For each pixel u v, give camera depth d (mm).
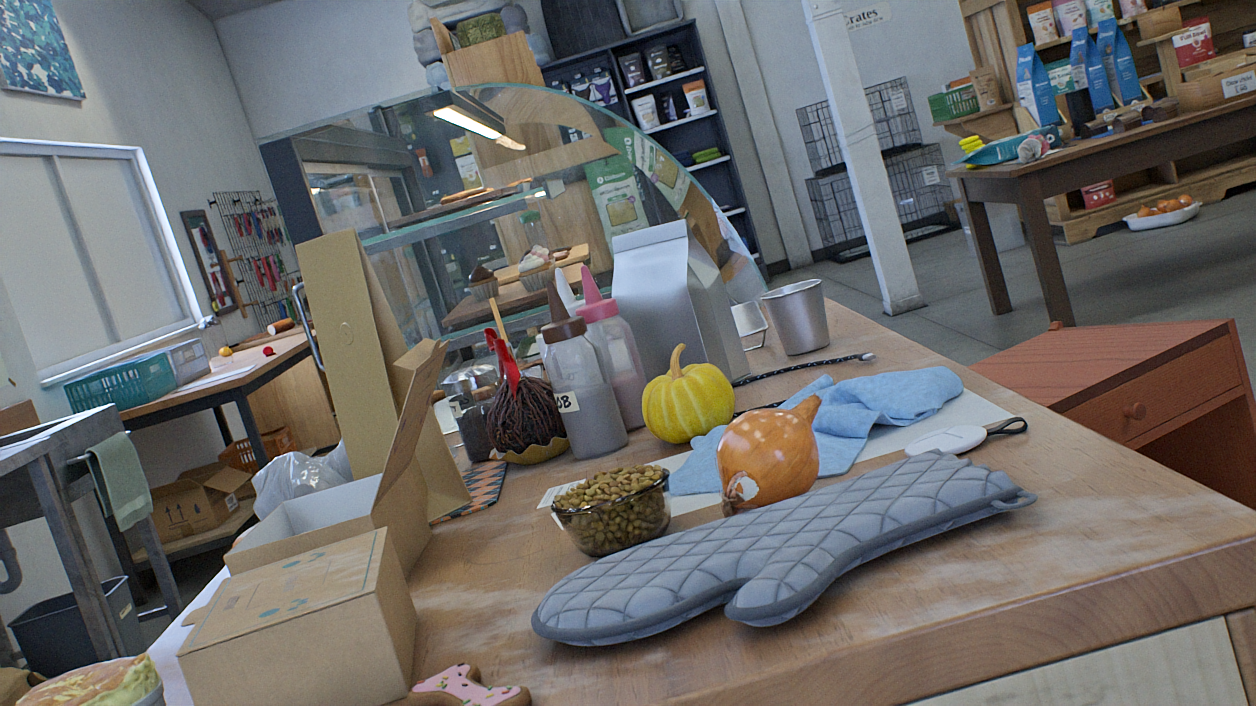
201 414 7414
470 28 4794
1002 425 1001
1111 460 874
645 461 1270
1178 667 706
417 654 902
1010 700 706
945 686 705
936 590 743
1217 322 2405
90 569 4019
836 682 703
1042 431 984
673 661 753
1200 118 5393
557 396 1354
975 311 6640
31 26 6631
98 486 4127
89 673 867
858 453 1062
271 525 1185
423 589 1058
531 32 10498
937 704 706
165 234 7875
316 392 8217
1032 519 809
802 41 10550
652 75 10330
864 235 10753
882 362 1399
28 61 6453
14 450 3763
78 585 3907
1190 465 2561
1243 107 5392
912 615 718
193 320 7933
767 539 827
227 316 8440
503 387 1414
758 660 719
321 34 10469
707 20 10514
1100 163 5451
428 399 1190
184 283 7914
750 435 958
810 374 1450
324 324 1304
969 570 757
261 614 838
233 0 10141
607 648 805
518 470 1406
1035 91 6079
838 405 1187
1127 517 768
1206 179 7794
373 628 819
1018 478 893
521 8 10011
